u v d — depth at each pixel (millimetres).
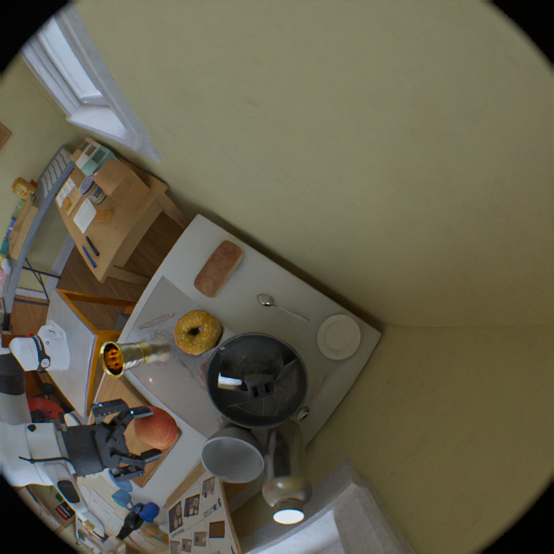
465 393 145
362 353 435
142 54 90
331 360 432
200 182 377
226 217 506
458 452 96
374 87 71
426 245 156
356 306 502
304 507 190
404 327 381
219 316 452
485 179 67
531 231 56
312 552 103
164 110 186
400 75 55
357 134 109
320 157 151
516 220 64
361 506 123
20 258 486
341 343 436
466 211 96
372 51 51
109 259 470
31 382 761
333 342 436
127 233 487
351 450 258
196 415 396
